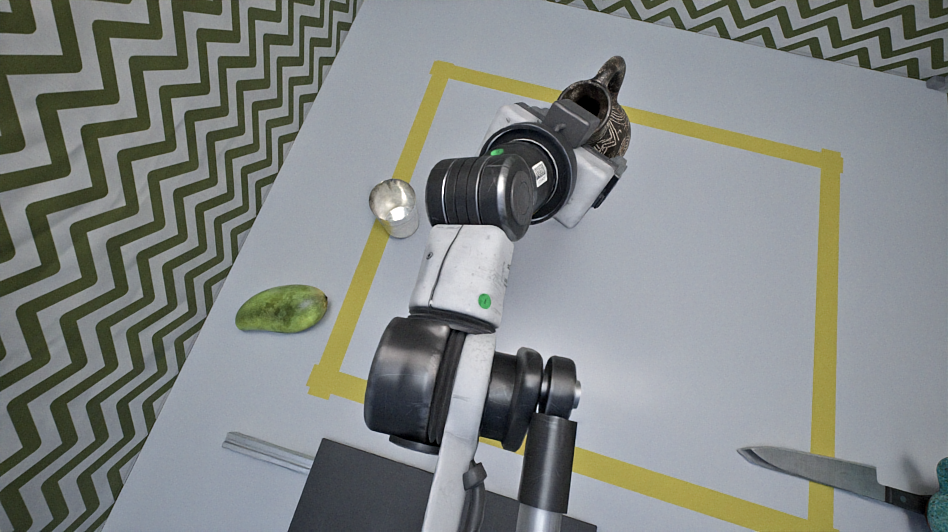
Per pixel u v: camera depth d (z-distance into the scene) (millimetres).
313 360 661
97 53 422
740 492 602
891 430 628
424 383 178
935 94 824
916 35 763
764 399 642
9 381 423
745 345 668
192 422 632
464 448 181
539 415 156
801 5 770
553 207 291
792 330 676
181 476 609
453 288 196
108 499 585
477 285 200
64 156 418
